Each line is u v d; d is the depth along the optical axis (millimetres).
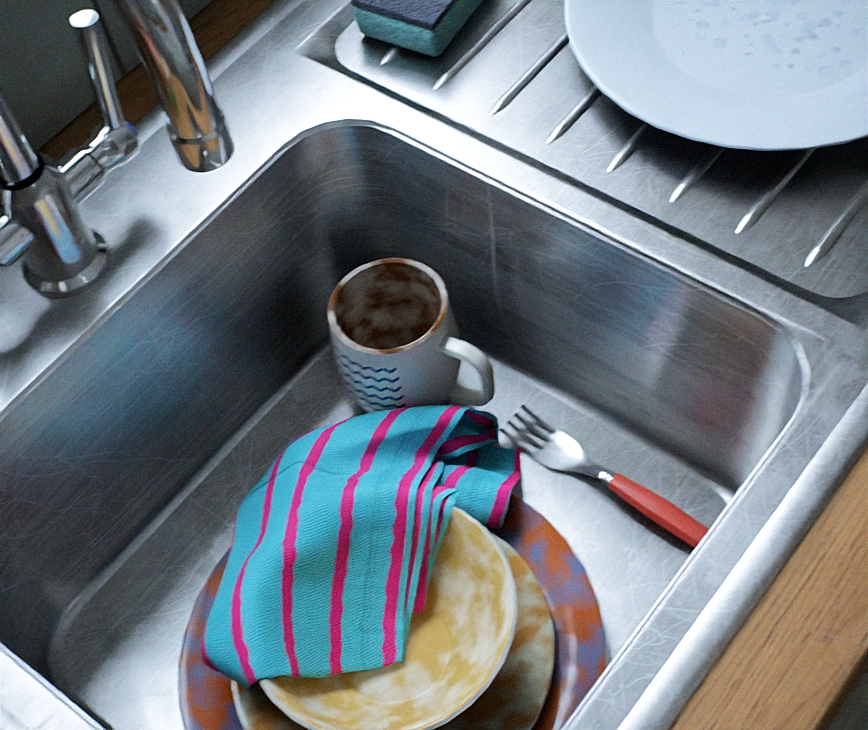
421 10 910
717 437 885
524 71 916
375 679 843
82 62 911
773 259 805
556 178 851
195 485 961
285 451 911
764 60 884
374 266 932
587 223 828
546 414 961
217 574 896
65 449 851
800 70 875
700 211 832
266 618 811
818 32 892
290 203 921
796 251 807
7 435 808
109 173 897
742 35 898
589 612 853
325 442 899
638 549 895
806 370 755
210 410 947
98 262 845
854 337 761
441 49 923
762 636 673
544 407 965
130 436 894
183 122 580
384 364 896
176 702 872
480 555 835
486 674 788
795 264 802
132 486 916
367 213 961
